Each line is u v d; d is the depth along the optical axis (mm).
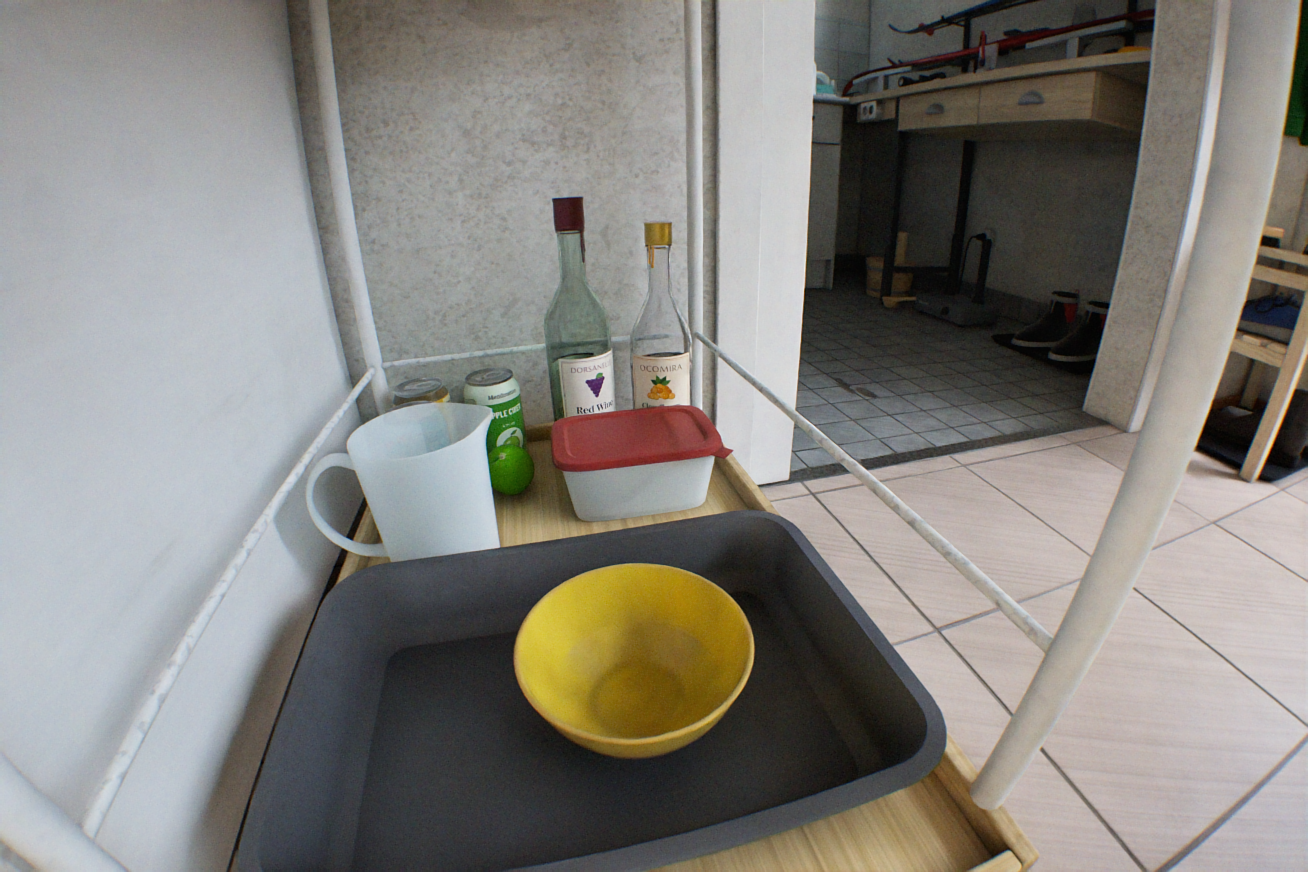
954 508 845
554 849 251
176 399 283
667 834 259
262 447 390
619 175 620
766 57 630
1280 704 429
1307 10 662
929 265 2543
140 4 224
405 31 492
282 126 445
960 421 1156
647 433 551
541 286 655
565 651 341
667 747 255
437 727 319
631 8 538
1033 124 1398
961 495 880
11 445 158
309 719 267
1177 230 886
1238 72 99
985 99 1499
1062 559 707
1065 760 433
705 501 565
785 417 874
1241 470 871
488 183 587
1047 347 1647
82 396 203
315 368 516
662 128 607
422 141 548
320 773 257
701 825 263
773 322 797
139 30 227
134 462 239
